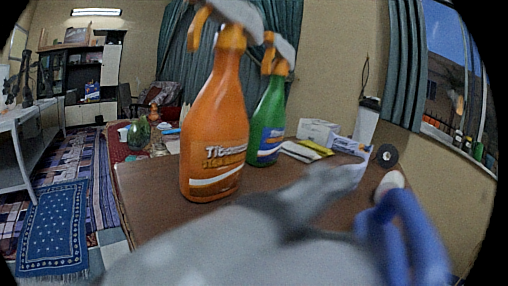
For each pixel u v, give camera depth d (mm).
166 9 2713
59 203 751
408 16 442
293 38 1080
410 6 353
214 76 152
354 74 957
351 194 246
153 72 3395
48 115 1675
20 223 360
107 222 834
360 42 851
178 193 190
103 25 2047
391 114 712
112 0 1856
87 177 1165
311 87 1230
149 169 225
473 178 305
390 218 113
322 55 1099
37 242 380
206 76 2086
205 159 159
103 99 2689
